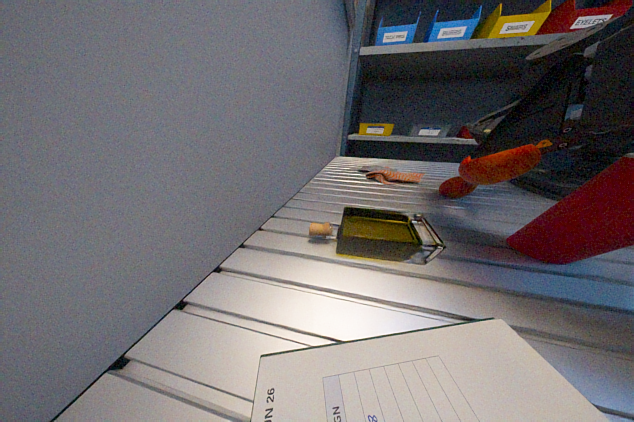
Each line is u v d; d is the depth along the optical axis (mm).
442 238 250
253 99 185
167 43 101
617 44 100
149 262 118
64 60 70
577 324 140
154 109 102
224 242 189
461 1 717
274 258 200
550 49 209
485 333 124
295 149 333
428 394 95
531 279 181
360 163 751
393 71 821
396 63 719
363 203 352
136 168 100
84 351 95
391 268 191
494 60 662
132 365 117
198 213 148
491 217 309
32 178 68
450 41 571
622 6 473
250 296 155
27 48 62
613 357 120
